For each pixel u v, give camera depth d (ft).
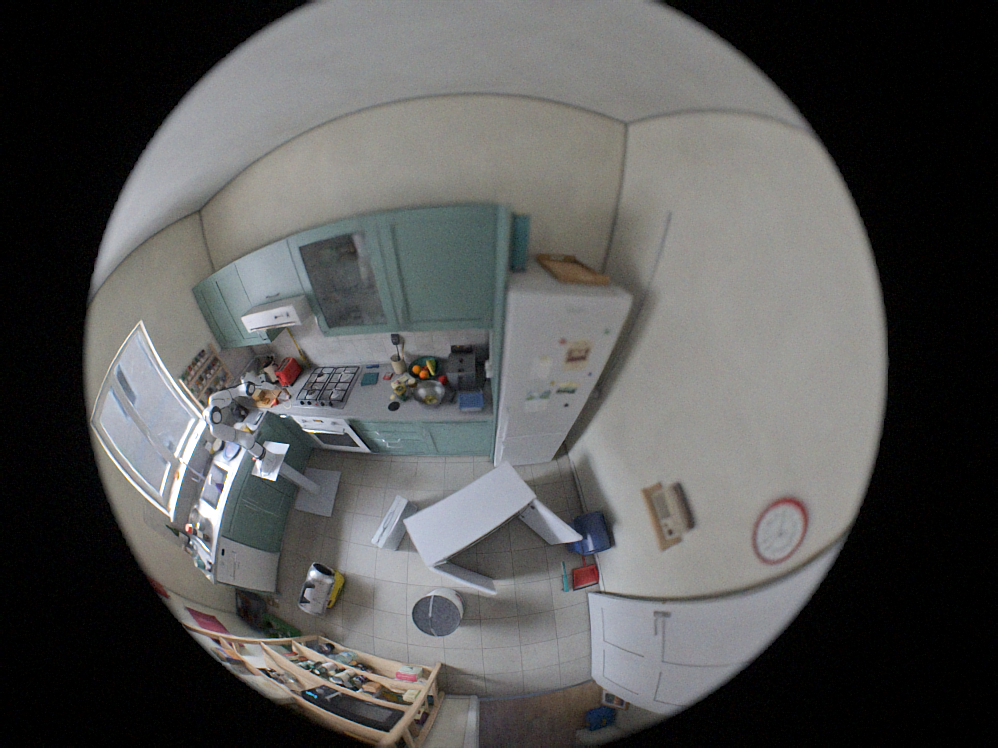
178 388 2.073
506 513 3.710
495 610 3.366
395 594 3.503
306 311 3.518
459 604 3.087
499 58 1.013
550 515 3.659
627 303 2.829
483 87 1.849
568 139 2.698
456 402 5.143
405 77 1.291
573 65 0.933
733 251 1.407
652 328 3.239
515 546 4.786
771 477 0.829
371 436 5.661
